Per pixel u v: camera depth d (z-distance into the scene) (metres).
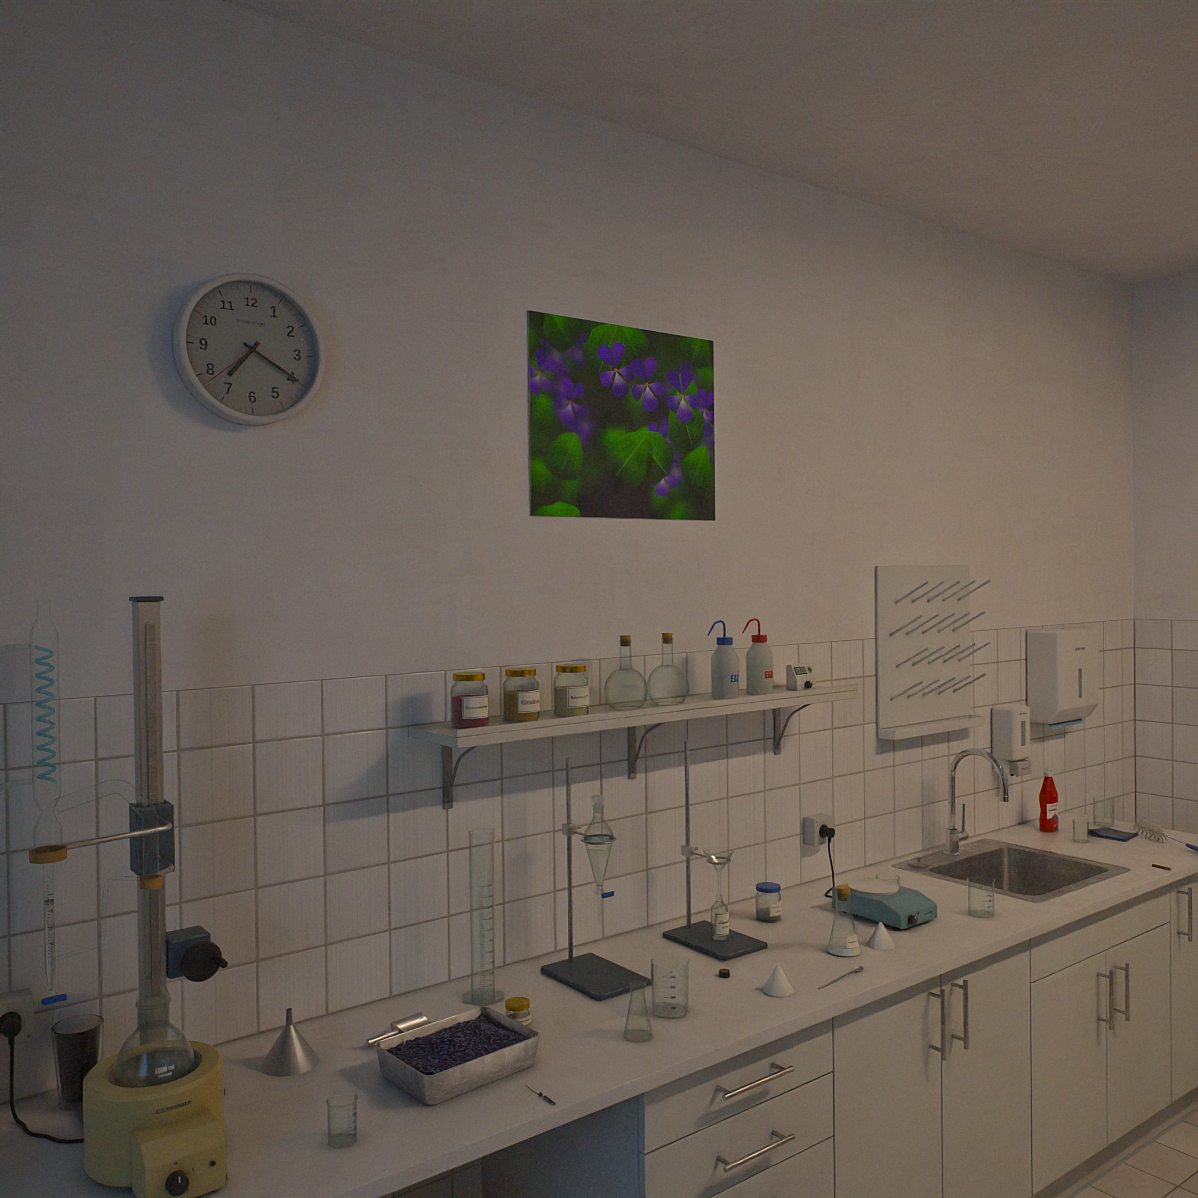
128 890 2.058
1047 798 3.799
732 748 3.041
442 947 2.474
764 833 3.121
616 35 2.323
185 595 2.122
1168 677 4.350
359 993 2.349
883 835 3.454
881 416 3.445
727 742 3.031
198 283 2.136
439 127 2.466
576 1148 2.232
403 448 2.412
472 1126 1.831
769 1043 2.267
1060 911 2.932
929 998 2.607
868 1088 2.466
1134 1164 3.305
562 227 2.678
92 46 2.017
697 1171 2.141
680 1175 2.114
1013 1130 2.830
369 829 2.363
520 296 2.602
